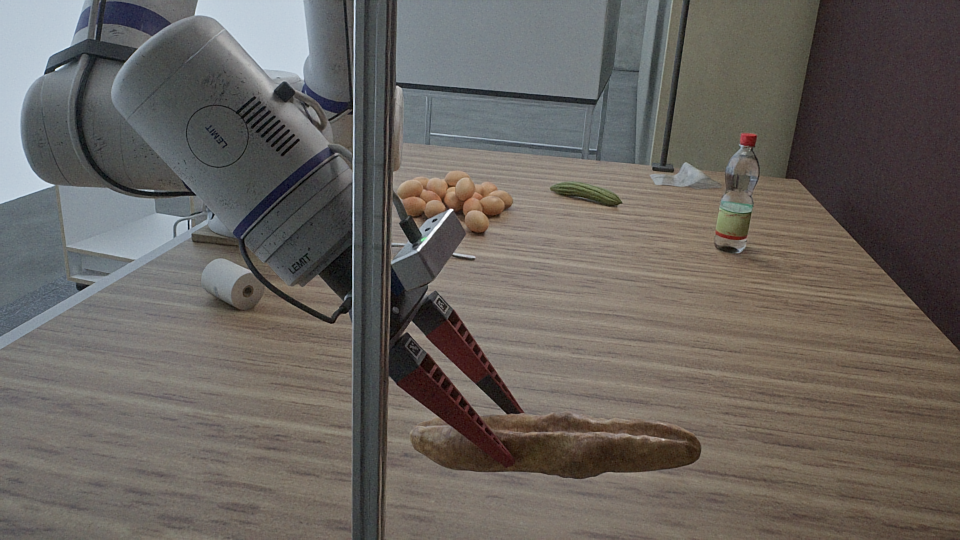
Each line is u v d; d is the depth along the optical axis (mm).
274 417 881
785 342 1154
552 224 1657
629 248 1533
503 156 2277
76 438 819
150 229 3109
